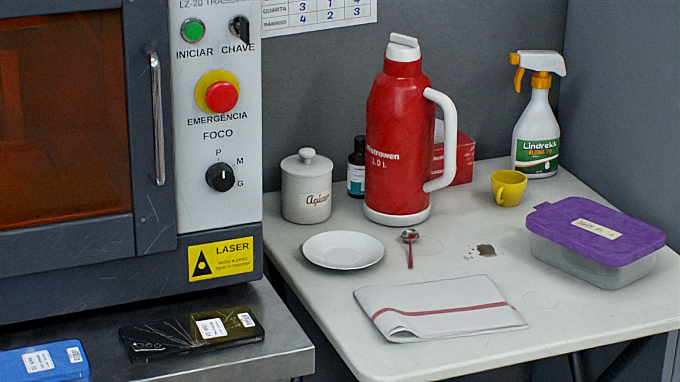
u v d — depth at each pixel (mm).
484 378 2570
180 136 1565
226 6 1518
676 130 2031
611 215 1989
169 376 1519
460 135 2226
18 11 1410
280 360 1569
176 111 1549
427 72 2233
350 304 1852
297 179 2043
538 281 1922
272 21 2084
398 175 2032
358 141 2129
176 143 1566
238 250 1660
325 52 2145
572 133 2326
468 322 1798
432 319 1804
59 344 1557
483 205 2152
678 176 2044
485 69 2274
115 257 1576
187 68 1532
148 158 1539
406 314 1812
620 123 2176
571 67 2296
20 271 1537
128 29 1464
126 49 1474
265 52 2104
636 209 2168
